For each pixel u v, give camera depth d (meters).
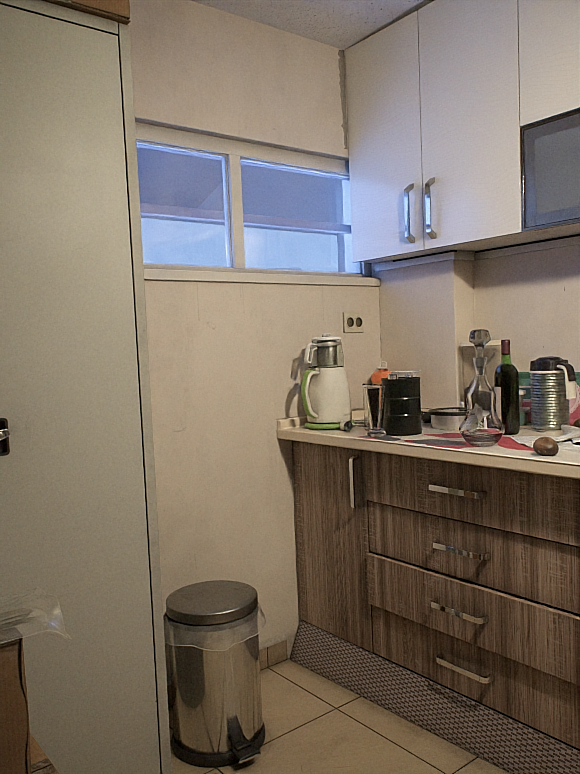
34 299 1.506
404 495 2.093
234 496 2.398
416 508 2.058
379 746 1.985
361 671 2.287
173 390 2.237
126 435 1.650
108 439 1.621
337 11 2.375
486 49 2.166
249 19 2.387
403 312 2.723
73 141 1.552
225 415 2.366
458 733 1.975
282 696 2.289
